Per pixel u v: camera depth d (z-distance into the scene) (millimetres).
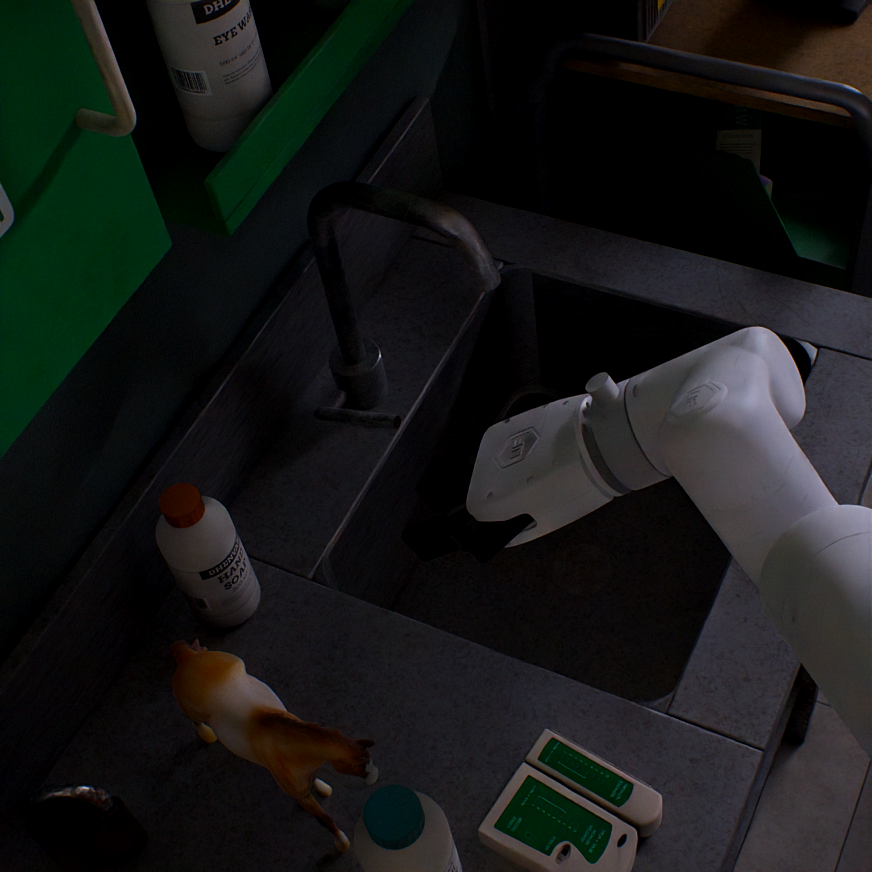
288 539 1182
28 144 668
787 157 1875
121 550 1071
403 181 1338
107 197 736
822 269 1583
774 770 1920
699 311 1289
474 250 1031
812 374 1228
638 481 941
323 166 1228
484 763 1036
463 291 1339
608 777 991
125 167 743
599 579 1340
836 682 639
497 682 1076
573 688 1066
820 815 1873
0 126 647
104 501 1067
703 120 1940
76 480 1026
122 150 736
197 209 923
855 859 1831
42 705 1034
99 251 744
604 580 1339
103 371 1016
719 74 1309
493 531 970
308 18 1042
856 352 1238
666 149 1550
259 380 1193
